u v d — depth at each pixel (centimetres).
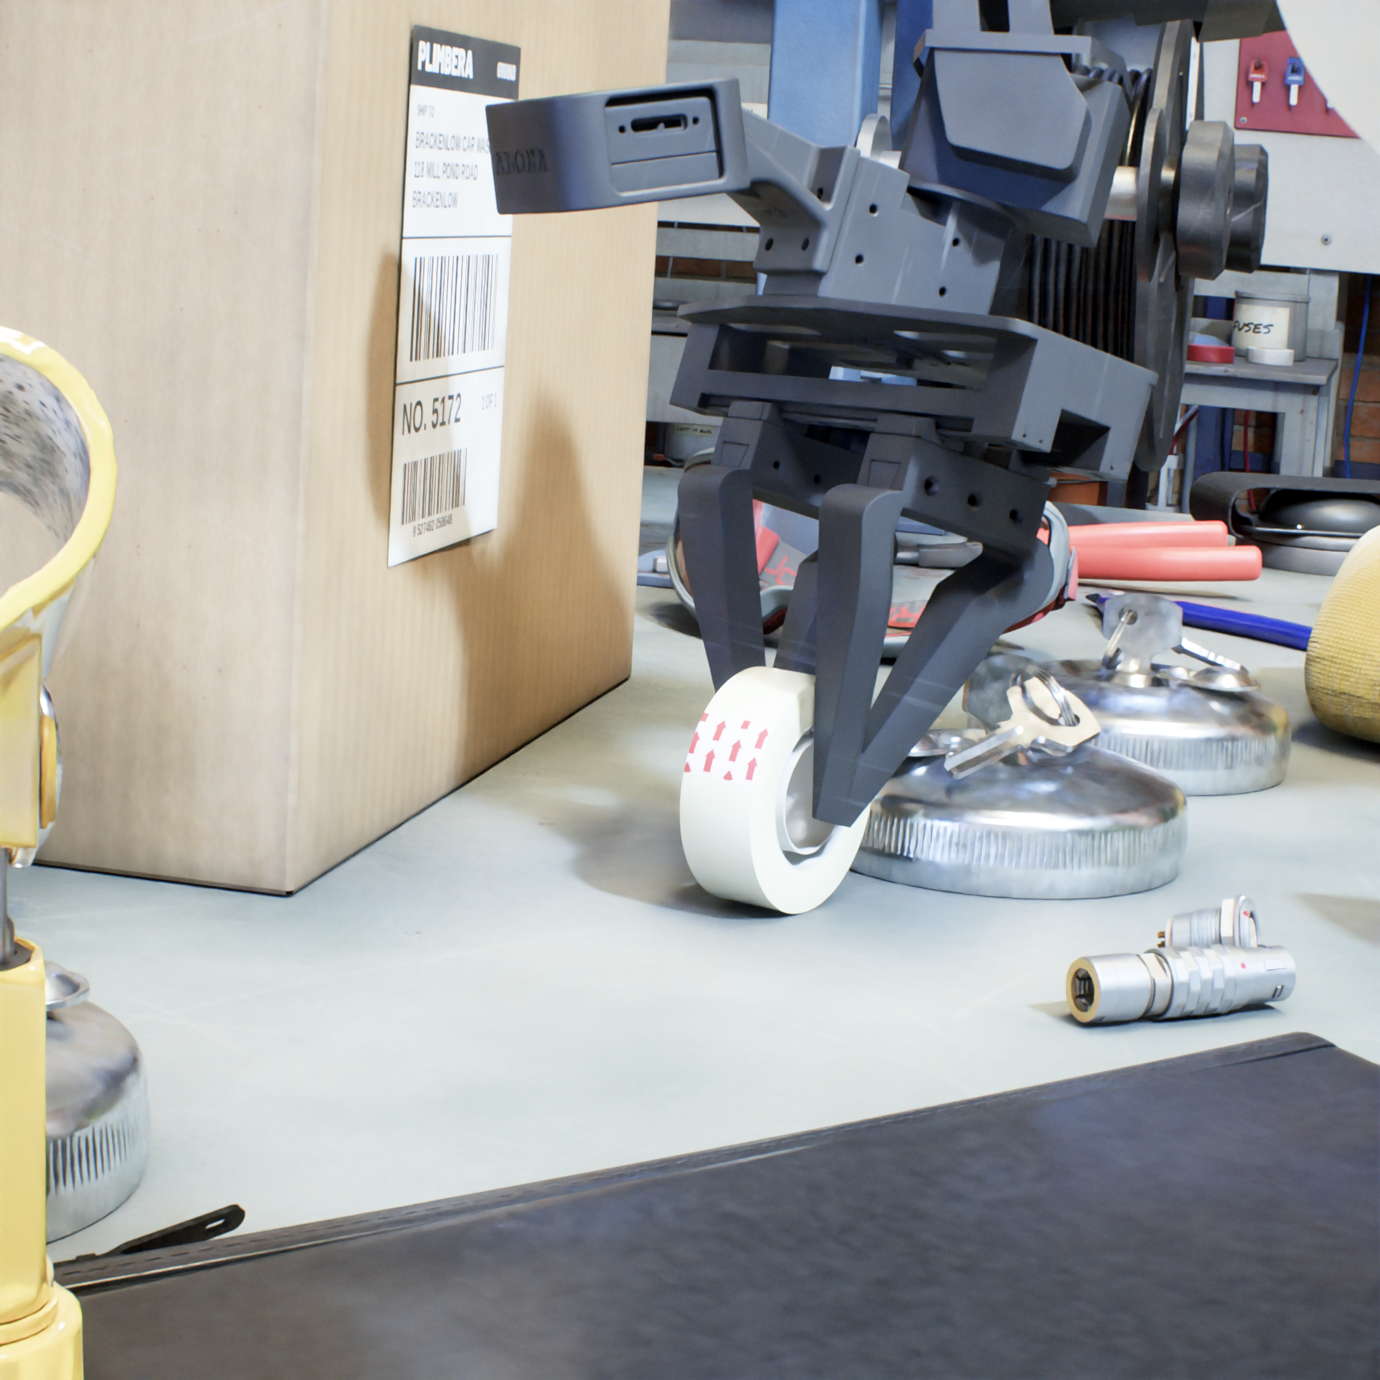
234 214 60.0
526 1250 39.9
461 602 72.8
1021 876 66.3
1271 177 362.7
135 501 61.7
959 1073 52.8
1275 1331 38.8
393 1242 39.6
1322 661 87.3
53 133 60.7
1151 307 127.3
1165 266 130.5
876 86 114.6
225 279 60.3
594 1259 39.8
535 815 72.3
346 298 61.9
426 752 71.3
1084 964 56.1
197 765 62.4
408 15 63.8
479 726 75.8
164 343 60.9
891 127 138.5
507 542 76.7
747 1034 54.6
